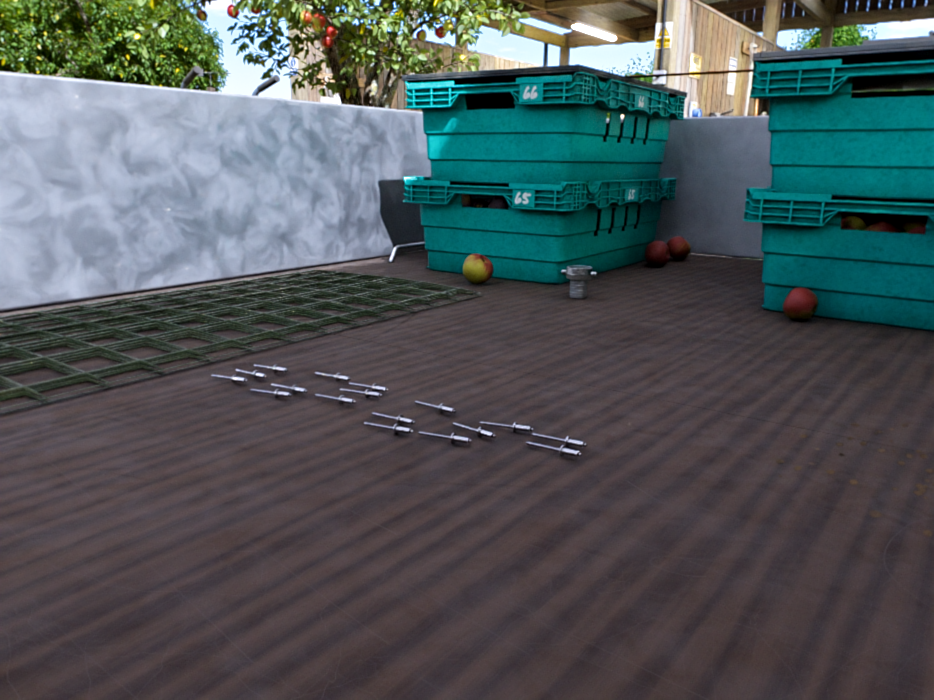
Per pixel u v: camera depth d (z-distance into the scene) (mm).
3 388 760
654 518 504
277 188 1499
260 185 1463
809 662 361
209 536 471
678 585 425
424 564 443
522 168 1425
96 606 397
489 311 1182
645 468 586
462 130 1469
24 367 817
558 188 1352
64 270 1176
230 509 508
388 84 4712
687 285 1462
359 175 1686
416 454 607
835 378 841
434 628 383
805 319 1137
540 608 401
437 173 1537
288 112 1492
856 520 506
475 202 1618
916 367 892
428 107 1480
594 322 1114
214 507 510
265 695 333
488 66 9816
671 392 781
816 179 1134
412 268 1631
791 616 397
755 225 1833
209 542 464
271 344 954
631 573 436
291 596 408
